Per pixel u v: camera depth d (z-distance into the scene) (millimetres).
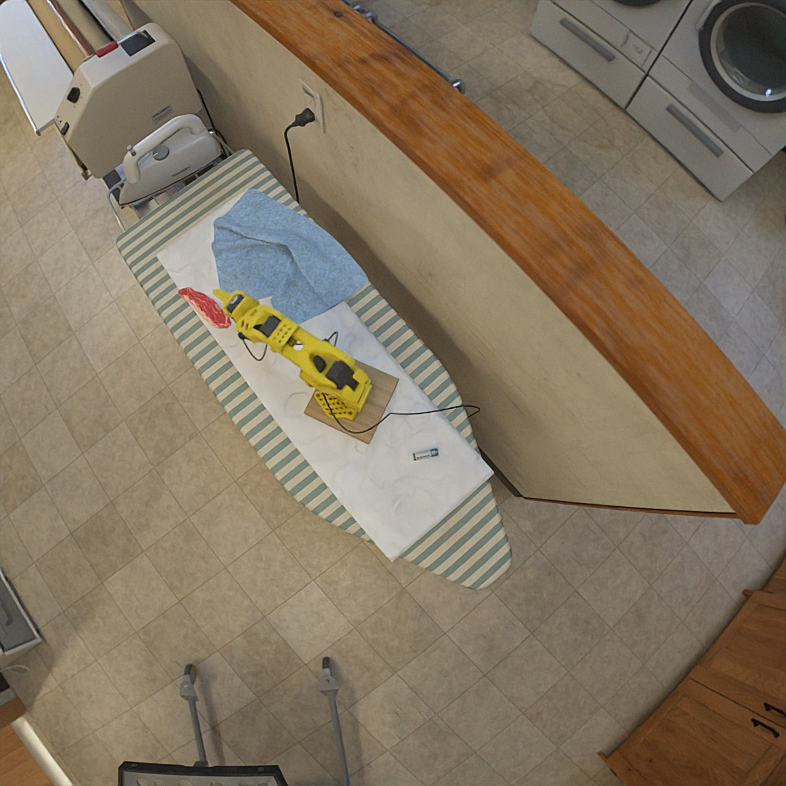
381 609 1586
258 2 850
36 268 2015
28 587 1554
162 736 1384
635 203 2150
